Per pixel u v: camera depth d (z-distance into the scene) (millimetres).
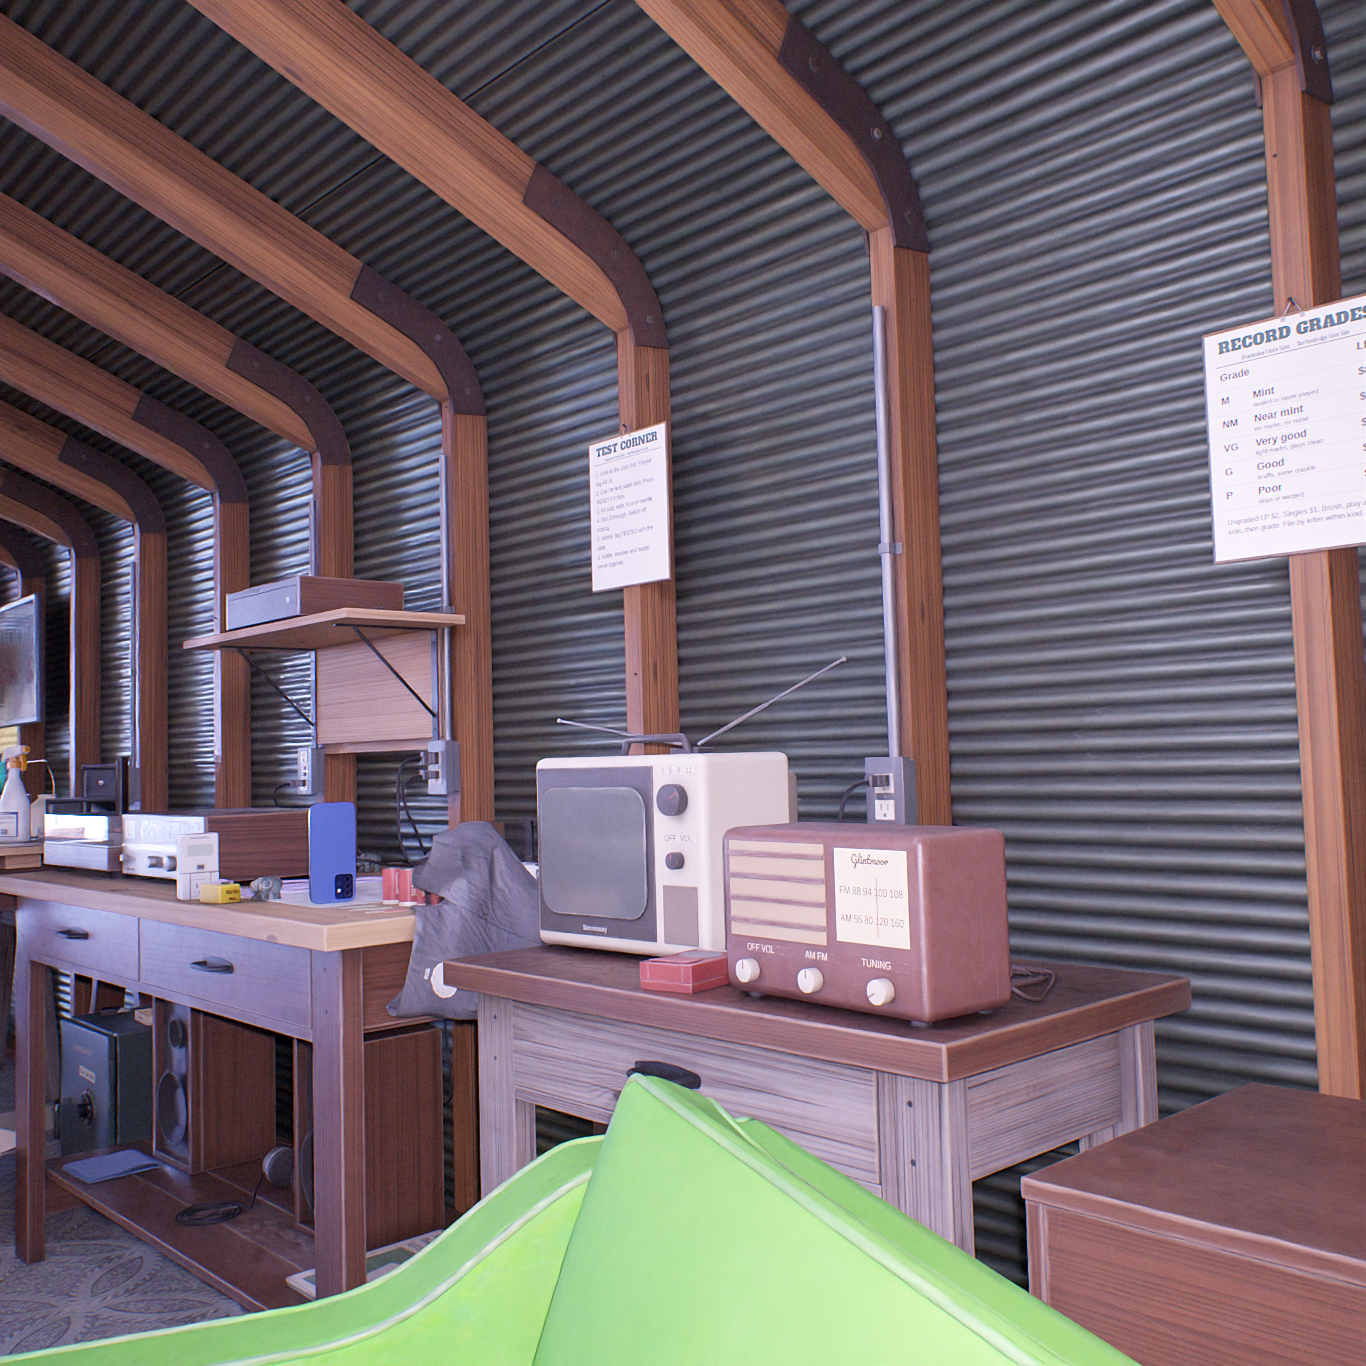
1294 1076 1644
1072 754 1887
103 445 4142
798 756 2267
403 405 3198
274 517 3752
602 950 1997
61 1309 2711
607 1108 1723
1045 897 1909
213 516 3839
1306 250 1566
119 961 2587
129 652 4548
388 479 3292
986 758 1993
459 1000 2021
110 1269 2923
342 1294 987
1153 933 1784
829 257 2226
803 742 2265
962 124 1970
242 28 1995
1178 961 1758
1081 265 1888
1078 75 1830
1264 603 1689
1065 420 1907
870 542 2166
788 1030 1441
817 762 2241
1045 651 1919
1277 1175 1123
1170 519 1784
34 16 2323
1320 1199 1061
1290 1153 1182
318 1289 1974
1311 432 1553
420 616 2743
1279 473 1579
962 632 2030
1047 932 1909
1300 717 1559
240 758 3802
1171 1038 1766
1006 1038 1360
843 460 2205
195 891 2347
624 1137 898
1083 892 1870
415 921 2004
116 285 3044
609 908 1910
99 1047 3289
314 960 2006
